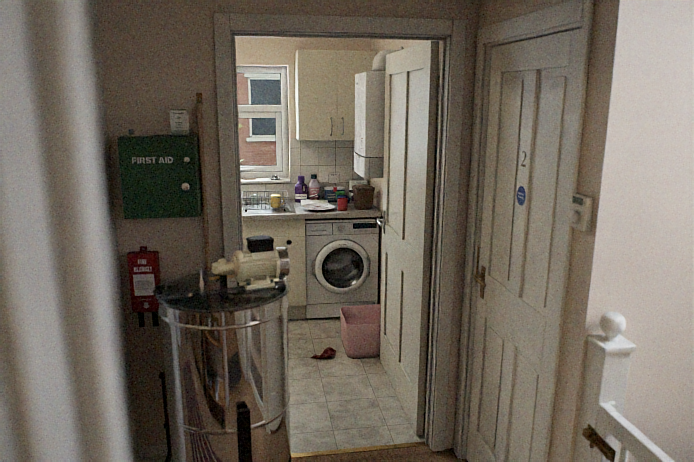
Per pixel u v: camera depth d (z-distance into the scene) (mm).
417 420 2969
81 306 260
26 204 222
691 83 1549
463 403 2738
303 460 2794
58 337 252
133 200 2227
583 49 1612
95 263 267
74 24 245
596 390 1651
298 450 2874
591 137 1617
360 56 4359
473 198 2498
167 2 2195
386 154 3469
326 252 4405
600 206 1594
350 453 2852
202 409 1850
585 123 1645
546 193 1941
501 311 2329
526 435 2145
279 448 2013
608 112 1533
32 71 232
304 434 3013
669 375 1775
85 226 254
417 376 2925
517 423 2221
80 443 276
